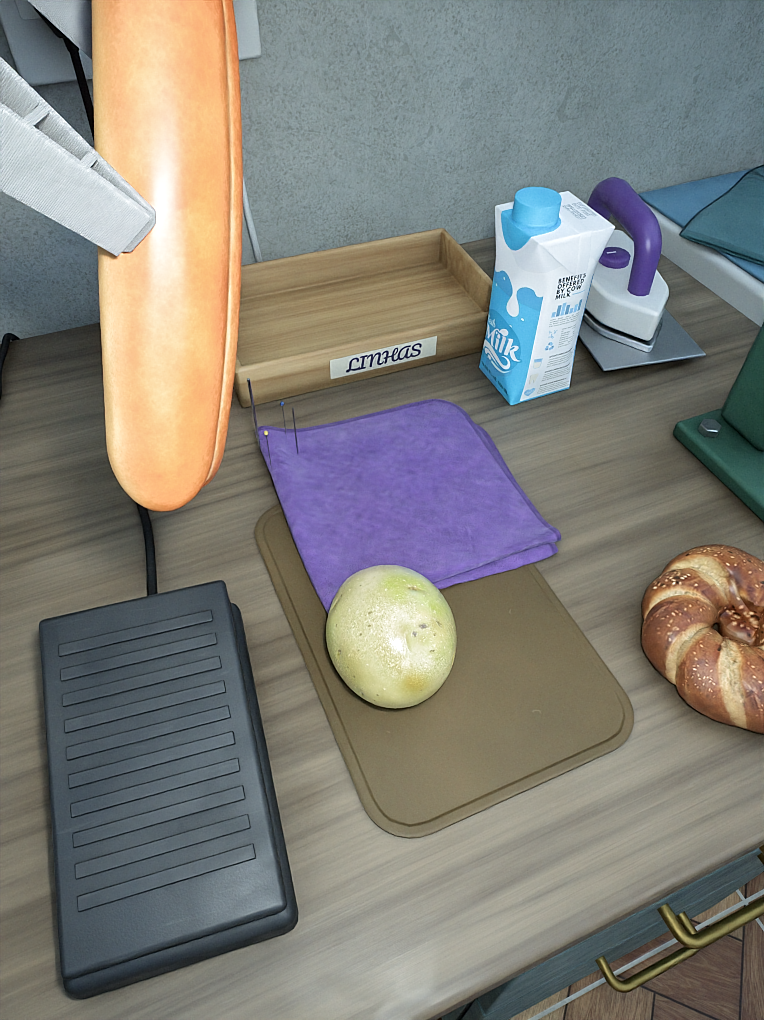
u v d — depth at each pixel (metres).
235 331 0.208
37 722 0.379
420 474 0.490
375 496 0.476
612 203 0.576
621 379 0.574
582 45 0.679
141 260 0.174
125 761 0.314
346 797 0.354
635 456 0.515
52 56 0.517
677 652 0.384
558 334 0.507
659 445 0.523
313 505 0.468
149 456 0.193
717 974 0.944
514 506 0.472
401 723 0.378
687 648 0.378
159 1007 0.297
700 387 0.568
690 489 0.494
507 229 0.473
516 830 0.344
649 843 0.340
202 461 0.203
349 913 0.320
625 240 0.633
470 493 0.479
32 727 0.377
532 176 0.758
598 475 0.502
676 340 0.592
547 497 0.488
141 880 0.293
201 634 0.345
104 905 0.290
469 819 0.347
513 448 0.520
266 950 0.311
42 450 0.517
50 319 0.659
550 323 0.496
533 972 0.506
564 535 0.466
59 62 0.521
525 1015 0.913
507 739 0.372
